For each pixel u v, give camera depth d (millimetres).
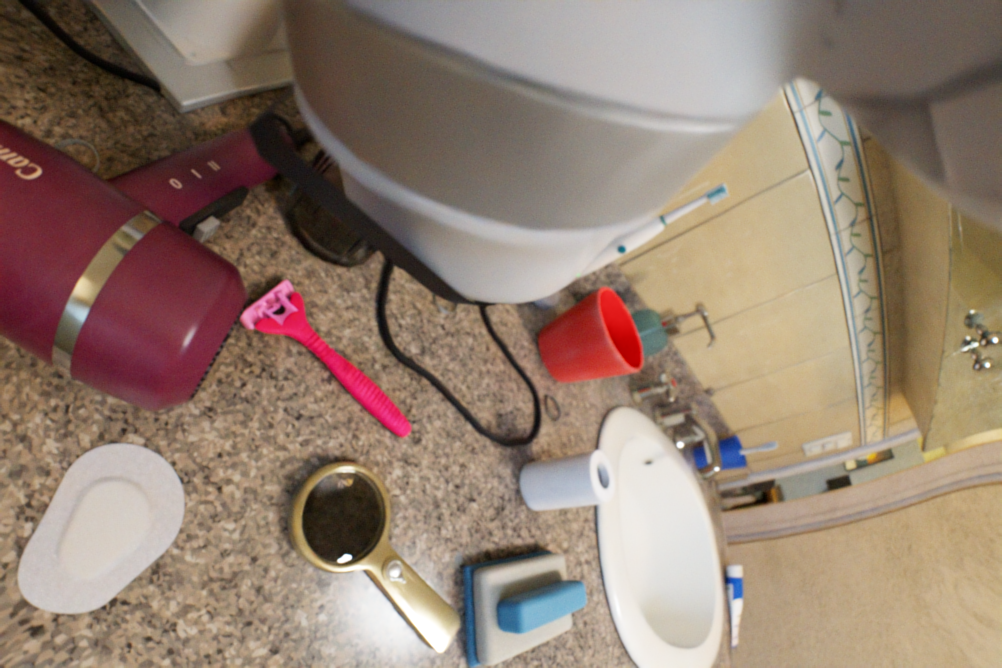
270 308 215
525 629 216
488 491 299
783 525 1400
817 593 1131
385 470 238
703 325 619
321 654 164
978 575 786
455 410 307
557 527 346
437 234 75
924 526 953
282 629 157
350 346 256
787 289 532
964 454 977
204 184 175
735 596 637
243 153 204
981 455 930
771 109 366
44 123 140
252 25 235
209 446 169
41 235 88
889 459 3275
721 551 716
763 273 522
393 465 244
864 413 706
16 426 105
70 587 99
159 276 117
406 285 321
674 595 622
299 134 271
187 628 128
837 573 1118
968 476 926
